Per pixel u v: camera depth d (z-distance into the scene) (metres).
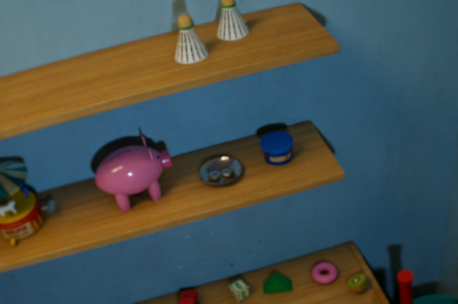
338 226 1.621
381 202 1.612
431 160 1.570
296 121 1.375
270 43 1.065
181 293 1.551
